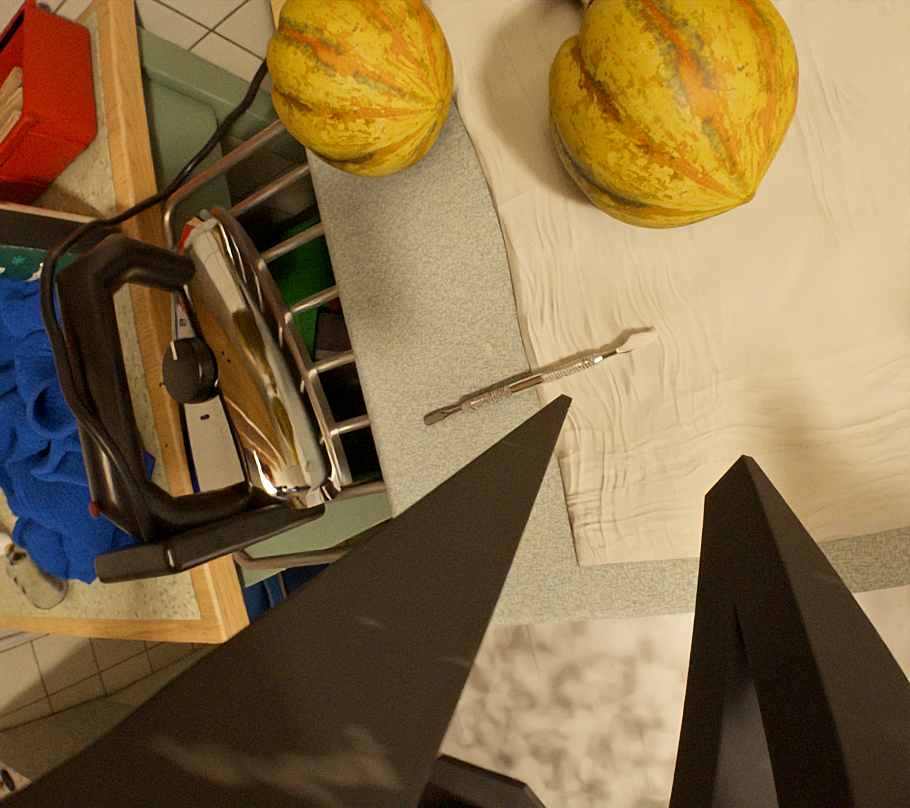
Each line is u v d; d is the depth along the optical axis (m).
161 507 0.269
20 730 1.059
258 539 0.289
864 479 0.214
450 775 0.475
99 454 0.254
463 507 0.051
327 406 0.350
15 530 0.476
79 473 0.401
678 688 0.387
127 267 0.291
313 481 0.323
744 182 0.182
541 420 0.064
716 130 0.166
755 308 0.231
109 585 0.481
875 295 0.208
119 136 0.434
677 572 0.254
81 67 0.436
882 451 0.210
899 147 0.199
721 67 0.155
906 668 0.315
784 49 0.160
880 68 0.198
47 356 0.432
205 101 0.573
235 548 0.275
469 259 0.293
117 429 0.260
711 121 0.164
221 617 0.413
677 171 0.179
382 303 0.320
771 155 0.180
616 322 0.259
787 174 0.220
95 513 0.250
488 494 0.053
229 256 0.350
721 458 0.241
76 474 0.401
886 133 0.201
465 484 0.053
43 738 1.008
